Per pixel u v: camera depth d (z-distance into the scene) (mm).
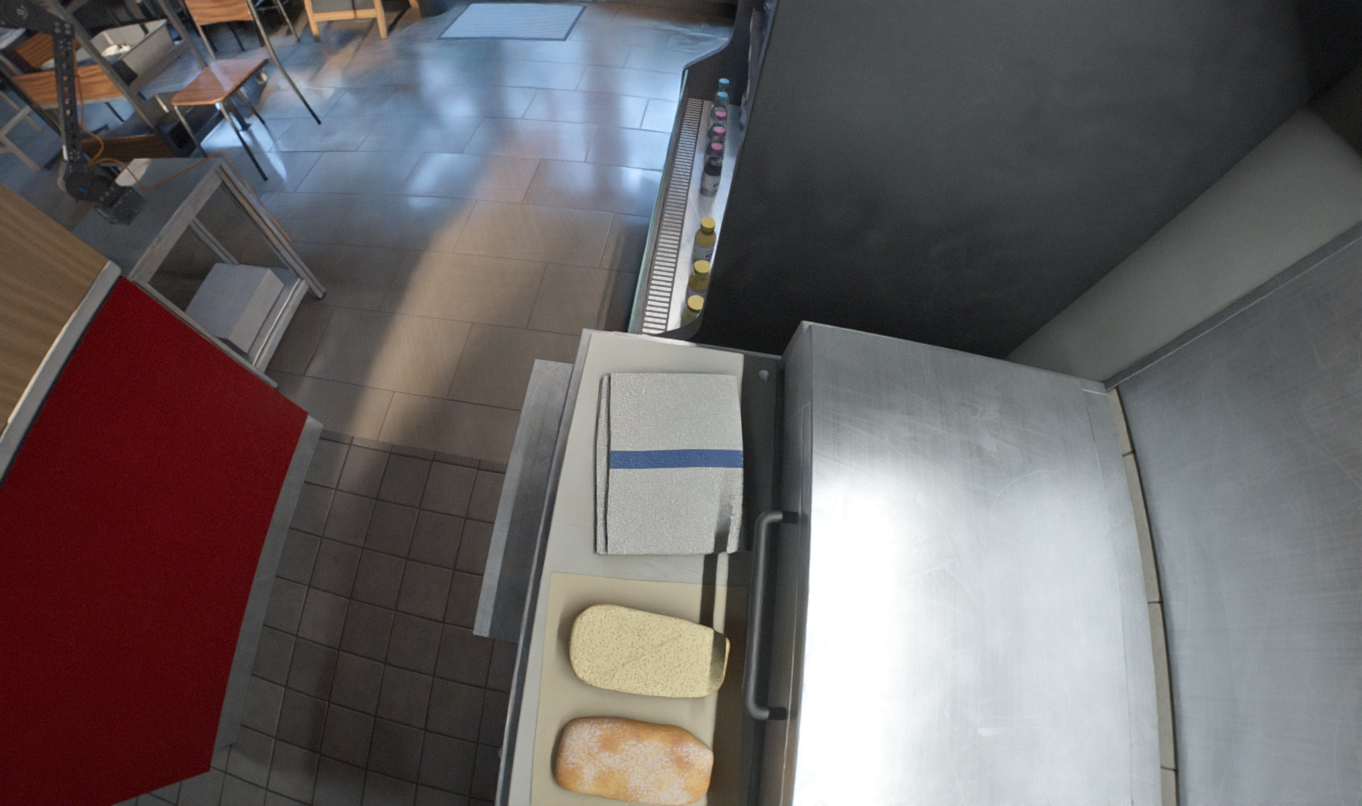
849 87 408
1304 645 258
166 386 755
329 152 1902
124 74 1251
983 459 447
